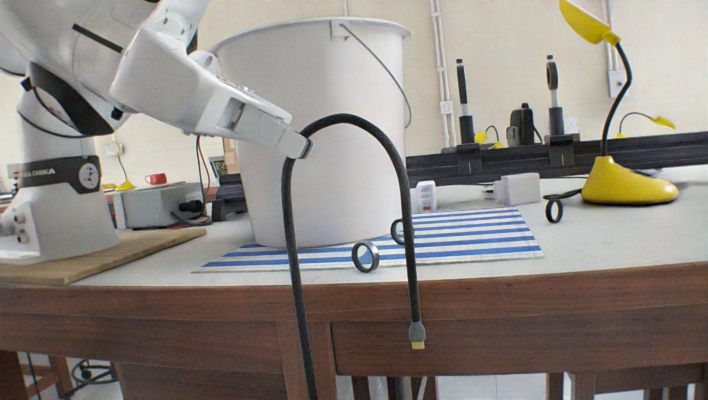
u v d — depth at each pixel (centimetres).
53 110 43.5
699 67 301.8
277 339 47.4
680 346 38.5
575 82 324.0
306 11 361.5
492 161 84.3
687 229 45.7
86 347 53.9
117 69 33.3
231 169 229.6
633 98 315.8
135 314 47.5
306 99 54.4
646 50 309.3
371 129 36.2
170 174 406.7
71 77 37.8
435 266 44.6
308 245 57.8
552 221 57.1
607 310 36.9
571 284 37.3
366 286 41.3
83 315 49.4
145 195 88.7
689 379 79.0
